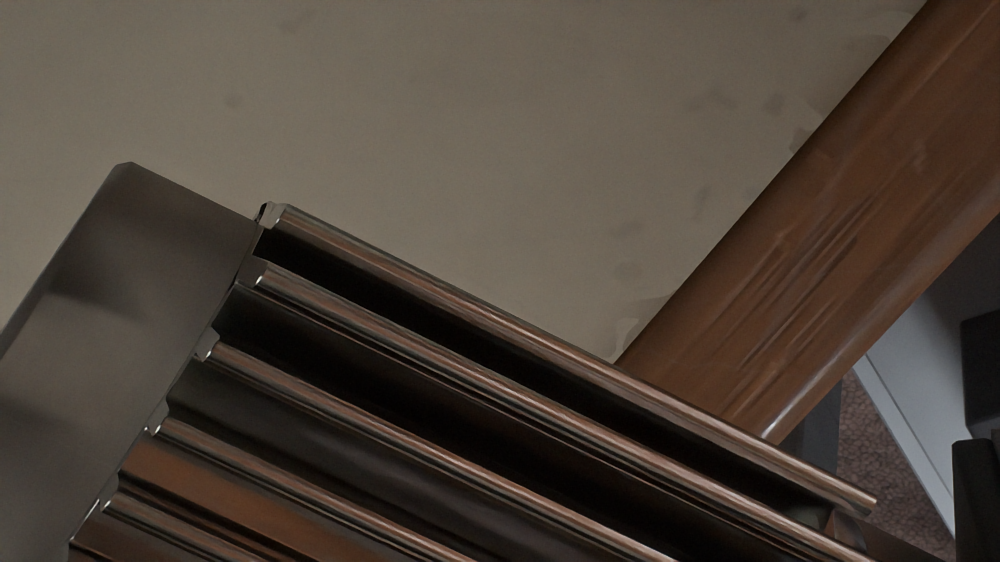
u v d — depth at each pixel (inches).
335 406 3.35
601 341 7.52
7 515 3.51
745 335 7.41
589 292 7.43
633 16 6.90
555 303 7.47
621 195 7.22
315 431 3.57
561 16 6.94
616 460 3.43
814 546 3.50
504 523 3.63
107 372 3.54
